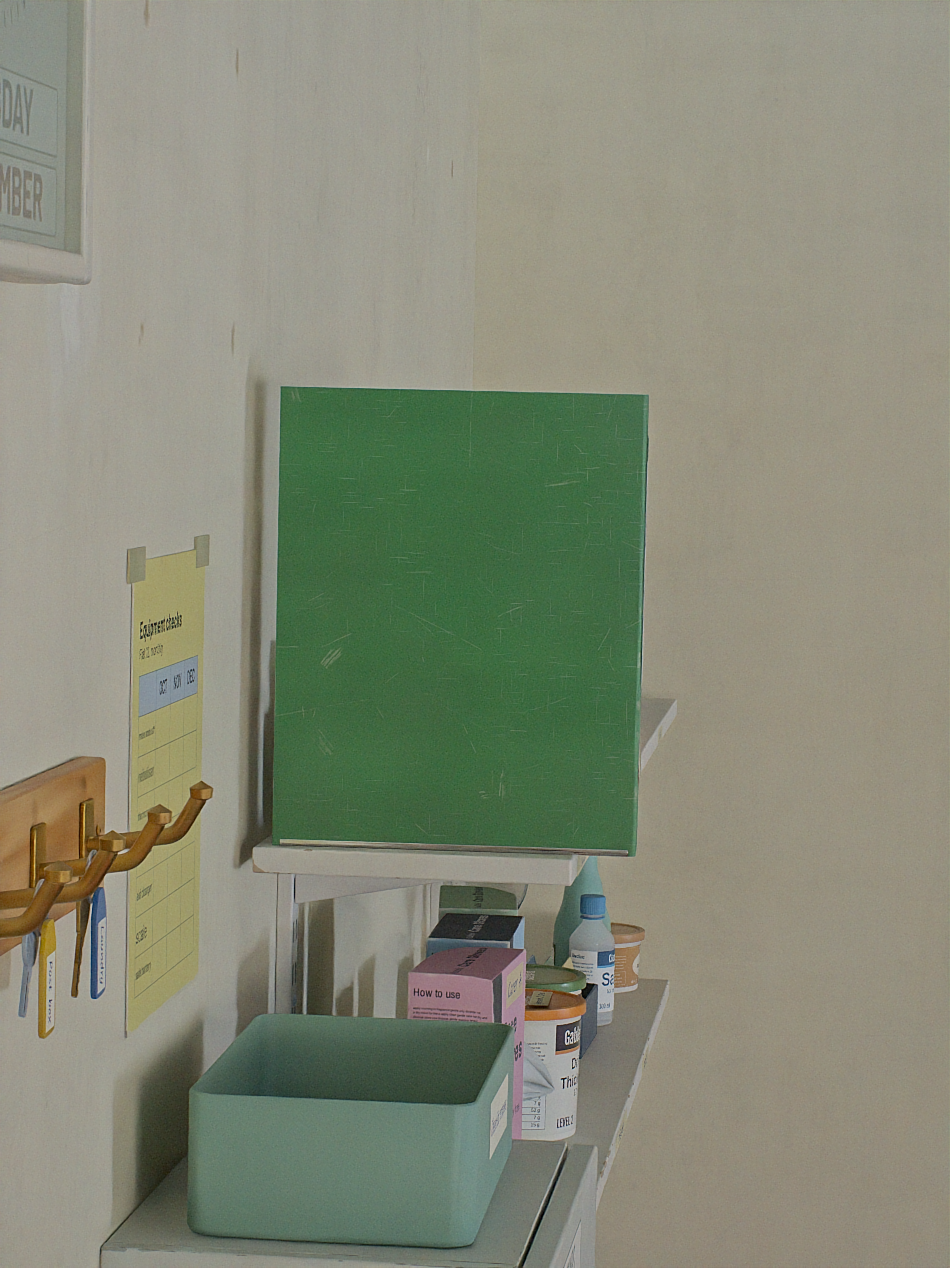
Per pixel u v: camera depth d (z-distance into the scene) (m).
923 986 3.409
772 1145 3.441
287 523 2.171
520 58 3.389
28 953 1.472
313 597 2.173
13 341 1.576
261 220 2.206
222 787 2.134
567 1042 2.625
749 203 3.371
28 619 1.621
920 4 3.335
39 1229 1.683
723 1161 3.449
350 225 2.584
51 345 1.649
